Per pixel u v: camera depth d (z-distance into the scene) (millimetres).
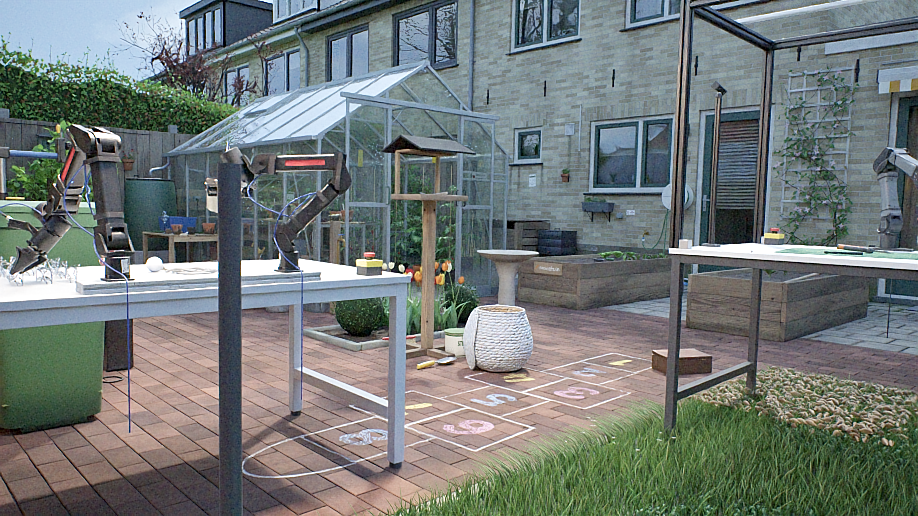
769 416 3030
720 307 5361
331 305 5872
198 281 1908
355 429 2851
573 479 2269
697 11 2648
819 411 2965
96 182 1787
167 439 2681
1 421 2678
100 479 2283
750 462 2507
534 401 3326
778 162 8172
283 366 3928
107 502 2113
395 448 2423
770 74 3229
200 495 2173
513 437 2794
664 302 7101
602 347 4682
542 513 1998
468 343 3872
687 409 3080
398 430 2426
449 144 4257
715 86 2760
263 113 7944
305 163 2097
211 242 8895
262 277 2036
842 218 7719
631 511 2013
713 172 2856
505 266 4729
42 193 7471
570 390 3544
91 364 2840
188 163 7974
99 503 2101
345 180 2101
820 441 2655
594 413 2906
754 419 2823
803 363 4316
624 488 2202
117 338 3716
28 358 2675
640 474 2292
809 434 2678
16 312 1620
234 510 1144
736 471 2372
